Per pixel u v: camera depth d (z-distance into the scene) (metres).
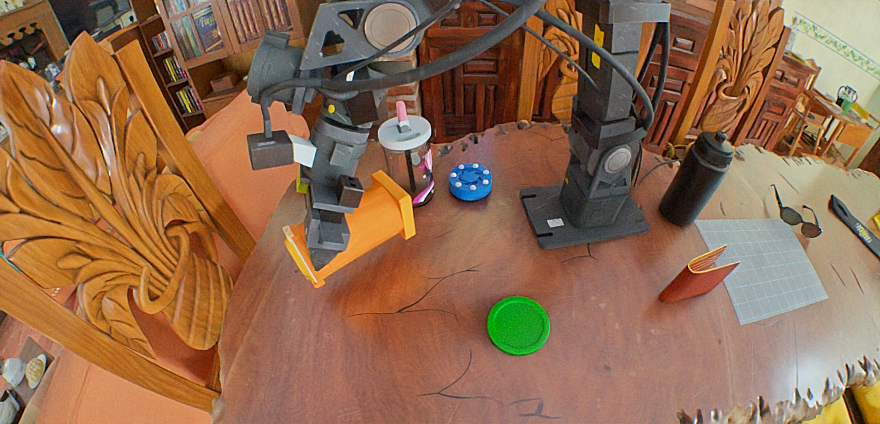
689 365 0.310
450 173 0.543
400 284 0.429
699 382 0.291
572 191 0.455
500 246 0.465
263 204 0.989
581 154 0.386
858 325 0.249
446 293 0.416
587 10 0.254
